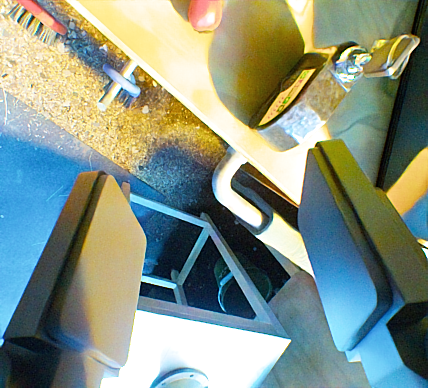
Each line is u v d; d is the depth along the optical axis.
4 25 0.812
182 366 0.522
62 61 0.882
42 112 0.918
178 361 0.513
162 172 1.111
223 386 0.580
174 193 1.154
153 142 1.053
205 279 1.370
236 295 1.334
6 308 1.130
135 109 0.989
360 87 0.260
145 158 1.071
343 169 0.053
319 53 0.195
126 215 0.073
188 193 1.173
